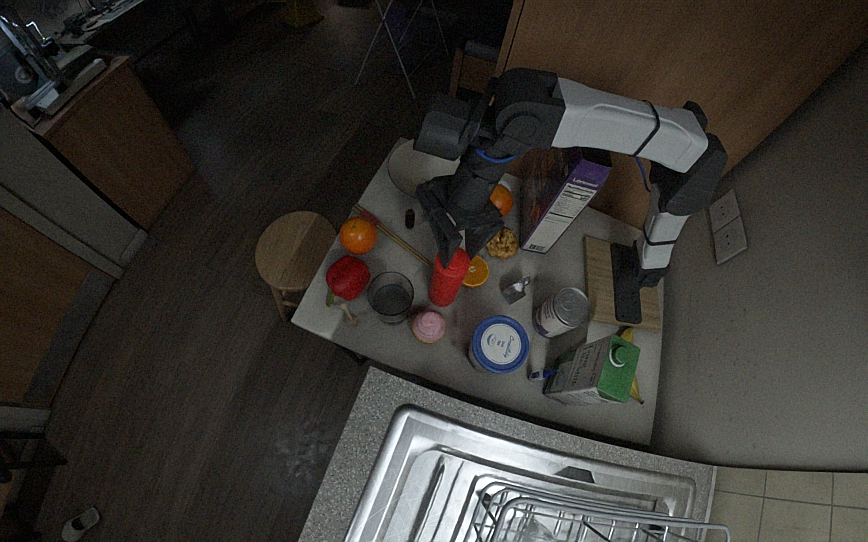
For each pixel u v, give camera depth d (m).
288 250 0.941
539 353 0.599
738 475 0.317
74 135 0.782
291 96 1.900
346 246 0.596
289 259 0.928
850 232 0.261
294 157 1.662
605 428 0.544
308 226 0.985
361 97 1.948
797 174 0.377
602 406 0.564
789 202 0.389
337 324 0.578
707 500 0.342
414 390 0.388
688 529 0.319
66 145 0.762
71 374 0.960
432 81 2.110
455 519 0.324
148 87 1.879
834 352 0.250
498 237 0.677
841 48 0.246
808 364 0.285
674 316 0.652
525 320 0.626
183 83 1.914
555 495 0.326
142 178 1.210
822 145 0.323
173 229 1.377
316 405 1.144
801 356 0.301
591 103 0.272
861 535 0.125
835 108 0.294
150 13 1.586
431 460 0.355
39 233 0.741
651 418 0.559
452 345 0.588
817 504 0.187
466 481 0.347
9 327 0.655
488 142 0.334
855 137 0.258
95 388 0.969
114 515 0.756
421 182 0.735
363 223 0.593
